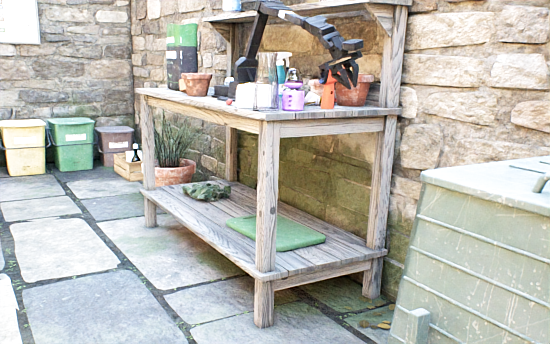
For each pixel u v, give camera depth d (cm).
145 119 267.7
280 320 186.5
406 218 190.9
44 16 418.5
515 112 148.6
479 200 88.8
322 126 172.6
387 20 175.1
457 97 165.6
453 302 94.1
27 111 429.2
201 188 261.0
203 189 260.6
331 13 210.8
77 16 429.6
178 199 263.9
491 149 157.1
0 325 179.4
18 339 170.9
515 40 146.2
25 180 384.4
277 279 179.8
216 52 314.1
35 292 204.7
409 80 182.2
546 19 137.7
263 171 165.6
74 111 447.7
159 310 192.0
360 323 184.5
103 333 175.4
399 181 191.4
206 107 193.7
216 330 178.8
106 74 452.8
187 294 205.4
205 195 258.8
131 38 458.3
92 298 200.4
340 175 223.3
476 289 90.3
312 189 241.6
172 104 234.9
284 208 250.4
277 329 180.2
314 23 161.5
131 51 459.2
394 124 186.6
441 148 173.4
